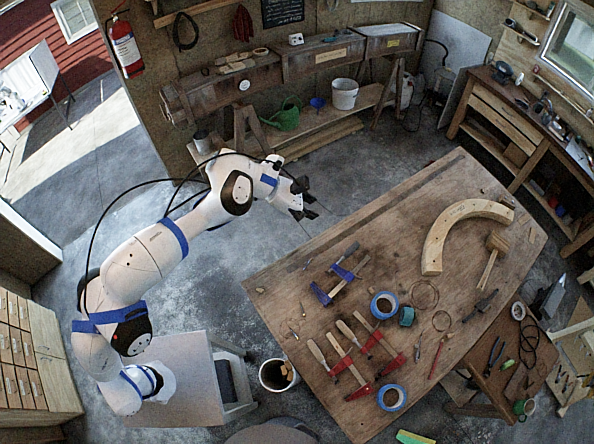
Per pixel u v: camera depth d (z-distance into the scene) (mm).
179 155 2248
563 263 1992
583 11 1000
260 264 2085
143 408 839
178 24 1372
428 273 1092
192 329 1831
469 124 2576
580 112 1517
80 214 2357
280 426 978
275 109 2510
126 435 1373
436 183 1366
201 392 895
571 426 1194
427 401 1544
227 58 1630
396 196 1322
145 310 488
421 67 3097
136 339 451
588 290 1814
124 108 3295
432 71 2989
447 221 1183
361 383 897
